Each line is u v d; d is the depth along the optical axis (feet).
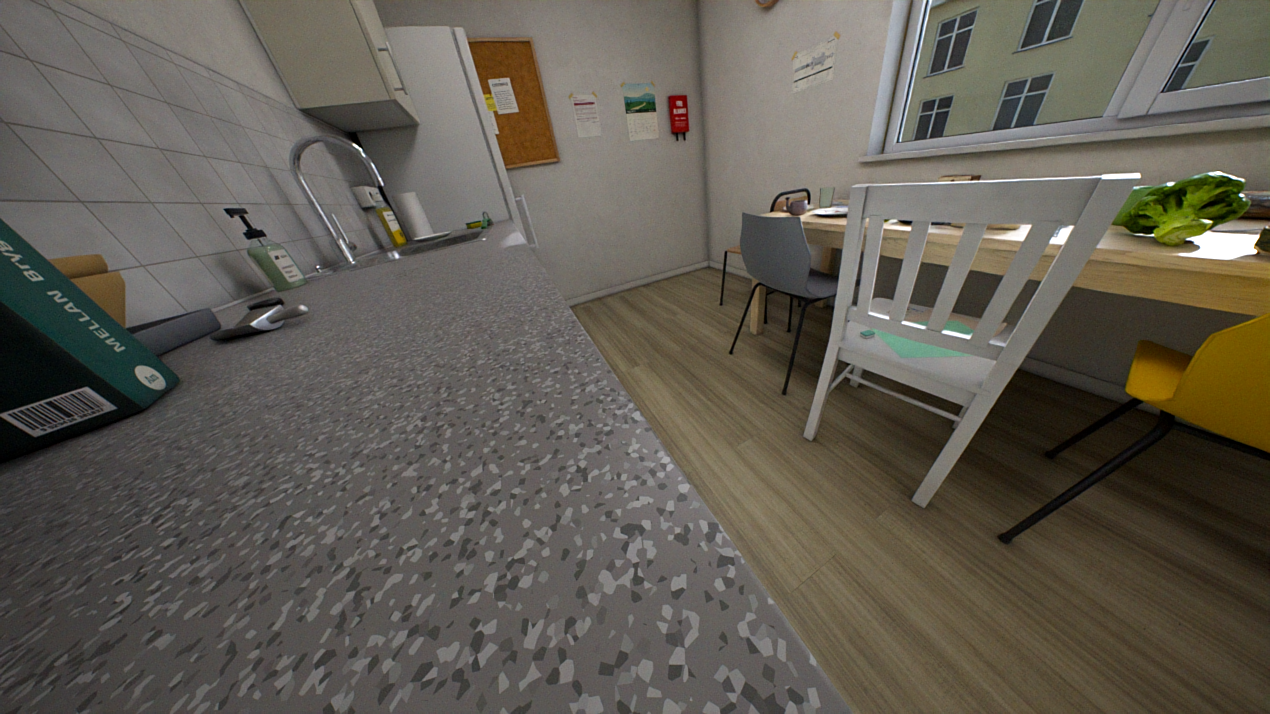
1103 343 3.281
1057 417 3.252
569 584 0.194
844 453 3.347
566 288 8.798
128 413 0.507
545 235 7.916
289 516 0.267
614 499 0.247
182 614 0.197
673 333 6.595
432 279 1.273
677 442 3.895
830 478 3.109
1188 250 1.666
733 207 8.625
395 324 0.772
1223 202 1.667
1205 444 2.675
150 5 1.685
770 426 3.891
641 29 6.826
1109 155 2.847
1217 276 1.587
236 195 1.939
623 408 0.350
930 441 3.282
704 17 7.061
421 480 0.289
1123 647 1.693
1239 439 1.377
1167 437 2.808
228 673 0.165
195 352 0.855
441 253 2.178
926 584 2.175
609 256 8.985
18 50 1.056
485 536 0.231
